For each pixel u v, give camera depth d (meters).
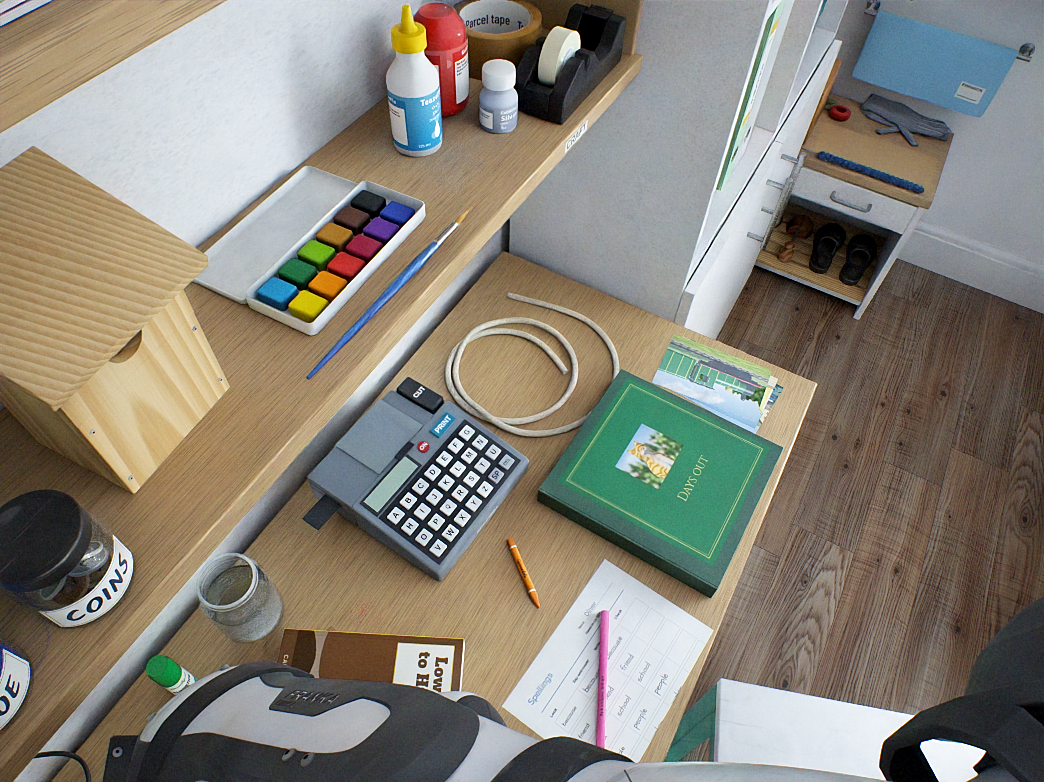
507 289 1.125
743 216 1.207
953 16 1.736
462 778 0.232
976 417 1.902
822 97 1.738
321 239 0.598
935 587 1.615
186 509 0.462
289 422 0.504
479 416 0.974
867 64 1.856
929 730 0.180
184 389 0.475
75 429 0.407
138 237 0.405
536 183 0.693
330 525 0.880
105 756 0.719
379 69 0.724
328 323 0.560
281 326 0.557
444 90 0.696
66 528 0.378
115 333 0.376
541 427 0.974
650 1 0.785
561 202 1.066
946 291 2.183
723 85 0.812
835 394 1.935
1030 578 1.632
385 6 0.689
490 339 1.064
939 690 1.479
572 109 0.729
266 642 0.794
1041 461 1.824
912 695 1.473
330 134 0.701
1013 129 1.844
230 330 0.553
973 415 1.906
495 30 0.812
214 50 0.538
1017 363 2.019
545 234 1.131
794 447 1.831
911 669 1.505
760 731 0.737
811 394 1.020
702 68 0.810
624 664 0.791
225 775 0.293
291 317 0.541
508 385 1.014
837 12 1.479
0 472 0.474
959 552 1.668
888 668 1.505
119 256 0.396
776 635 1.543
